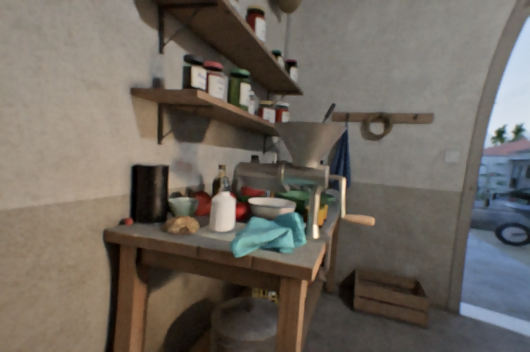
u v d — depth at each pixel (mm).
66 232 770
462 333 1943
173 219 903
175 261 855
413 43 2121
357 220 870
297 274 695
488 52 2009
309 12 2321
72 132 756
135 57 921
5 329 711
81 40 767
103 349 941
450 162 2109
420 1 2096
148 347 1139
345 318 1940
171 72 1084
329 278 2258
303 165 876
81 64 767
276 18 2125
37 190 700
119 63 868
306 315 1569
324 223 1160
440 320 2050
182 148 1192
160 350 1214
